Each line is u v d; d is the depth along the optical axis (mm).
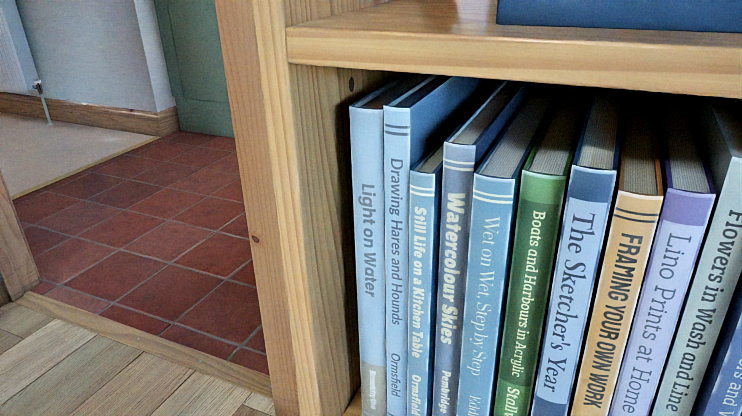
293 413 963
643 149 327
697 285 276
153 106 2505
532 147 340
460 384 368
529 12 262
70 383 1101
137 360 1160
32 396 1071
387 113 309
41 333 1248
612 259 283
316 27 276
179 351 1179
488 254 311
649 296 286
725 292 271
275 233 786
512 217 306
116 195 1951
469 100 430
